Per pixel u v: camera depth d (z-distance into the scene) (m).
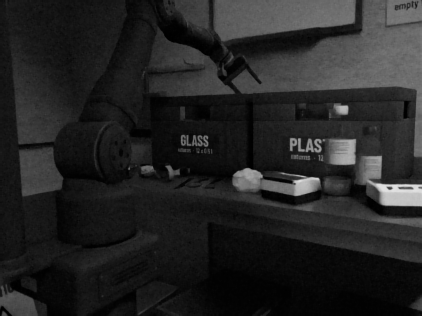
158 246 0.770
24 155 2.030
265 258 1.615
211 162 1.289
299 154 1.106
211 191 1.047
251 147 1.242
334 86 1.382
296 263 1.536
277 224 0.914
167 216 1.915
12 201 0.607
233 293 1.565
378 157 0.899
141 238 0.757
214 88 1.678
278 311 1.407
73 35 2.194
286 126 1.120
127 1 0.922
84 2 2.111
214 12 1.626
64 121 2.212
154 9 0.906
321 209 0.844
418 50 1.223
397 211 0.788
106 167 0.709
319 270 1.484
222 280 1.567
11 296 1.530
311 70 1.424
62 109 2.198
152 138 1.428
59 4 2.154
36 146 2.050
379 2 1.274
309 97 1.073
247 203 0.921
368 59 1.309
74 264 0.636
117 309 0.722
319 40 1.396
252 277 1.519
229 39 1.597
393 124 0.958
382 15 1.272
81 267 0.626
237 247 1.691
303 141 1.095
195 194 1.014
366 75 1.317
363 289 1.395
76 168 0.716
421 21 1.212
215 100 1.256
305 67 1.436
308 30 1.354
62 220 0.718
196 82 1.731
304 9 1.405
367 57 1.310
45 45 2.097
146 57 0.875
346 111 0.852
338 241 0.834
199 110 1.653
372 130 0.903
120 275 0.687
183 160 1.356
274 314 1.383
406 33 1.238
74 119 2.264
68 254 0.680
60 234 0.727
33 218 2.086
